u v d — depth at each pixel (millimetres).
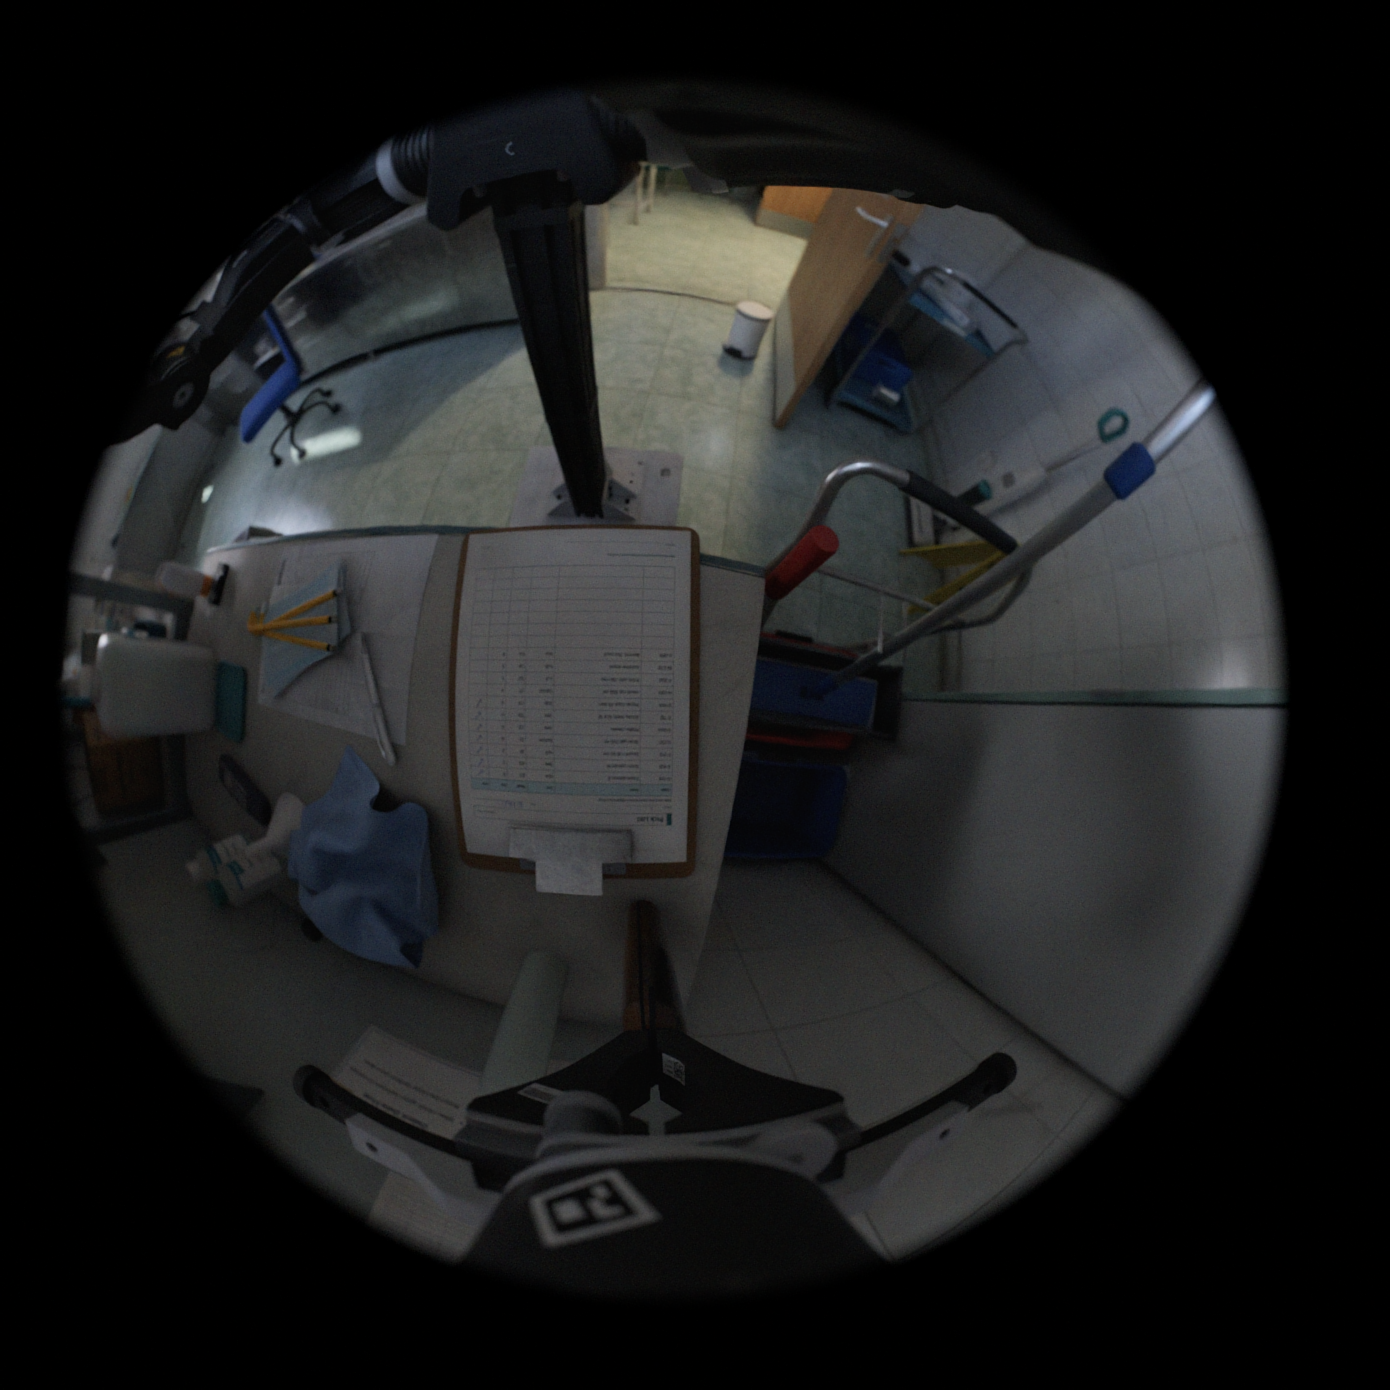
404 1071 127
